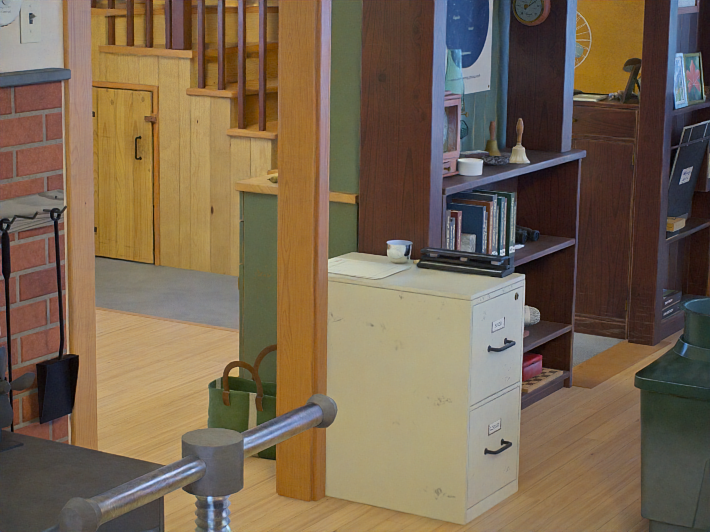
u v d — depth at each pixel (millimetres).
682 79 7456
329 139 5198
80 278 4248
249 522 5193
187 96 8712
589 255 7558
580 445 6010
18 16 3969
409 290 5156
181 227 8871
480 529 5165
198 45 8636
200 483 1439
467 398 5114
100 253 9141
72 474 3444
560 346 6731
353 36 5641
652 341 7415
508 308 5288
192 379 6785
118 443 5949
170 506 5323
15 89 3947
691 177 7759
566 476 5671
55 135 4085
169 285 8501
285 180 5225
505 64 6587
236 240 8704
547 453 5913
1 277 3983
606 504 5404
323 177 5194
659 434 4938
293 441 5374
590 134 7459
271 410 5770
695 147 7660
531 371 6552
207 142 8696
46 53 4068
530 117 6514
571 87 6478
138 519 3423
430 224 5548
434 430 5192
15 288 4025
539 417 6341
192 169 8773
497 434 5326
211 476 1437
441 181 5580
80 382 4296
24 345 4077
